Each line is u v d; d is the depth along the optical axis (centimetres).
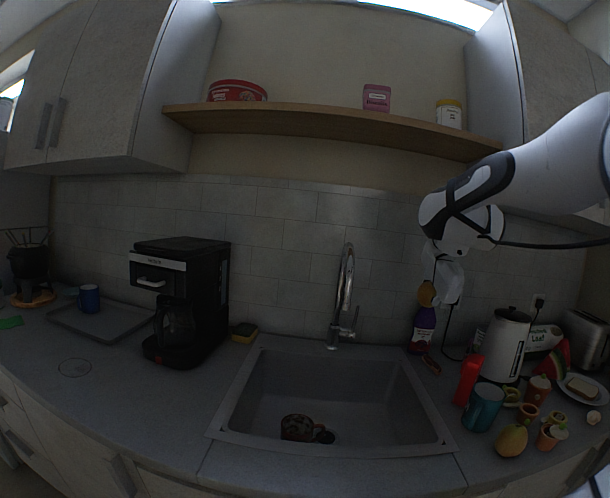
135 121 50.8
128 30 46.2
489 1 72.8
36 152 51.0
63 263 88.6
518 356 54.4
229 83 60.0
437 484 29.6
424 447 39.0
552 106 45.7
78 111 49.4
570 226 71.7
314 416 68.7
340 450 38.9
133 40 46.7
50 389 32.6
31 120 49.6
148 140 57.8
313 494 28.8
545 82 44.9
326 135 76.8
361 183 82.4
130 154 52.2
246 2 73.4
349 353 78.7
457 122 64.5
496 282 83.9
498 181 27.5
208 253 62.9
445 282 55.2
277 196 82.8
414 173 81.5
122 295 88.9
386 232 83.1
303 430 57.8
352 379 76.0
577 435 30.9
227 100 60.8
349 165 81.9
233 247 85.1
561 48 42.5
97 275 88.4
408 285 84.9
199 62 71.3
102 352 53.2
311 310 86.8
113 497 36.5
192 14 56.3
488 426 40.5
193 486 33.4
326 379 76.2
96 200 84.6
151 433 34.2
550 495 33.5
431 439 43.7
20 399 34.2
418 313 79.4
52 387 33.4
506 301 84.7
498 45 52.2
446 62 75.7
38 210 77.3
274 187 82.5
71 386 36.7
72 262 88.3
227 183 82.7
